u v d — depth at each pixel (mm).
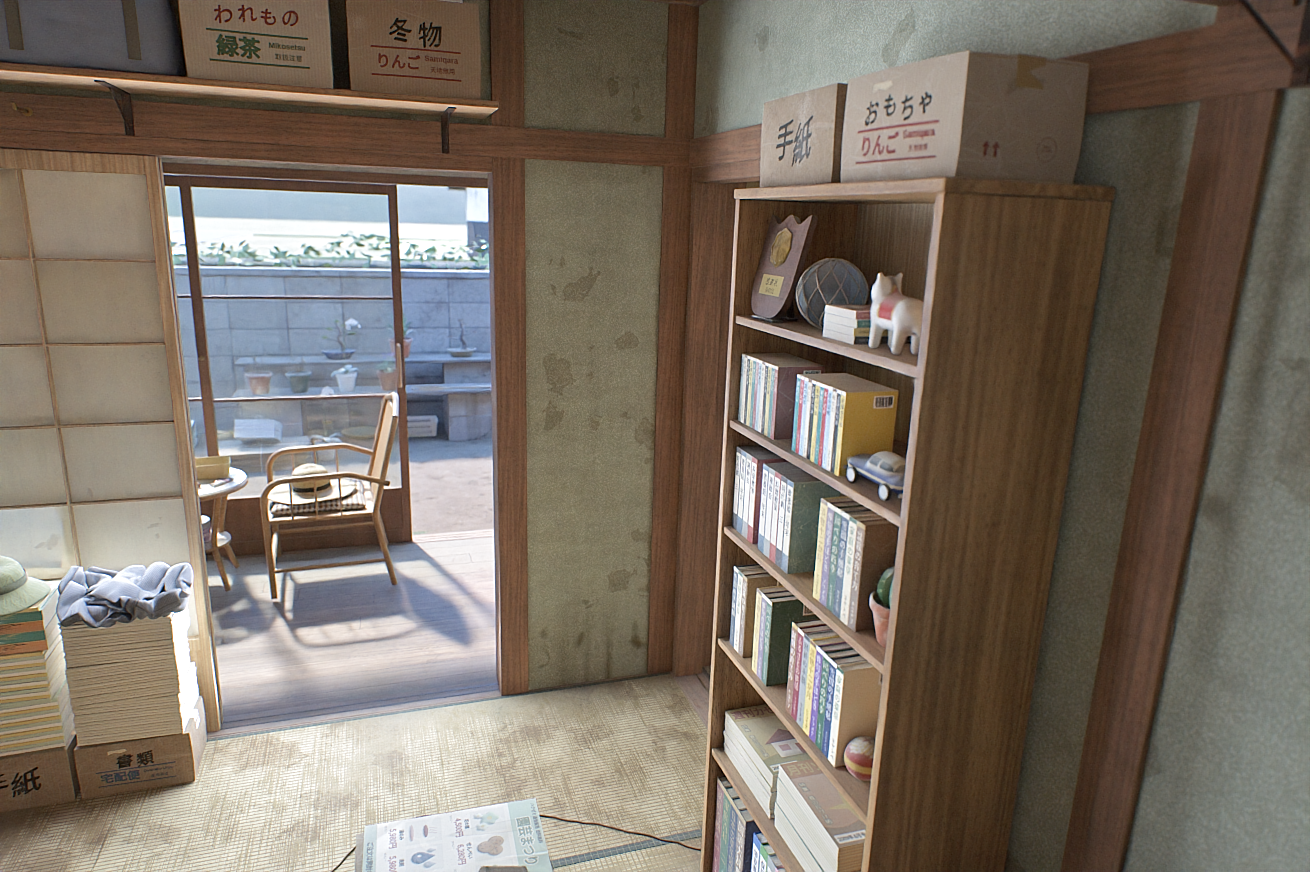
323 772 2628
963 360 1211
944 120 1188
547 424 2893
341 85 2440
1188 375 1130
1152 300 1190
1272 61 1004
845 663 1519
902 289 1706
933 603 1307
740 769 1984
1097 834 1317
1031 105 1189
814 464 1545
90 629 2366
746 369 1816
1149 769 1235
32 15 1956
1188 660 1165
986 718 1407
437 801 2516
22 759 2389
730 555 1962
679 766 2718
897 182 1225
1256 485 1063
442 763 2691
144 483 2572
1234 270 1063
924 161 1234
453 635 3511
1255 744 1081
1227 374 1091
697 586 3178
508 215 2668
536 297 2773
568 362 2863
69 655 2369
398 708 2975
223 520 3959
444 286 6764
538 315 2790
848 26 1888
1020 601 1366
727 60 2513
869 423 1469
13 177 2280
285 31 2119
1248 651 1084
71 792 2455
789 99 1608
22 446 2444
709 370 2972
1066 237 1216
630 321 2897
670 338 2947
